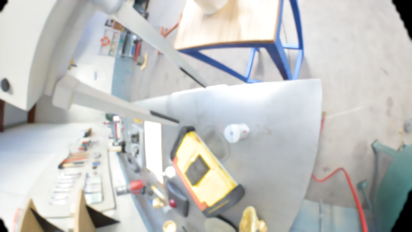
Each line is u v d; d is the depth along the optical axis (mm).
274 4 179
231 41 275
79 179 711
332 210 416
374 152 282
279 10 184
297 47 638
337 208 406
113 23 4289
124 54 4625
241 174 210
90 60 3911
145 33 52
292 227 434
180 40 455
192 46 397
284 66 314
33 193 269
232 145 228
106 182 805
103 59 4332
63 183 568
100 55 4199
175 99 387
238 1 245
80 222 231
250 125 201
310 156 126
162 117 96
